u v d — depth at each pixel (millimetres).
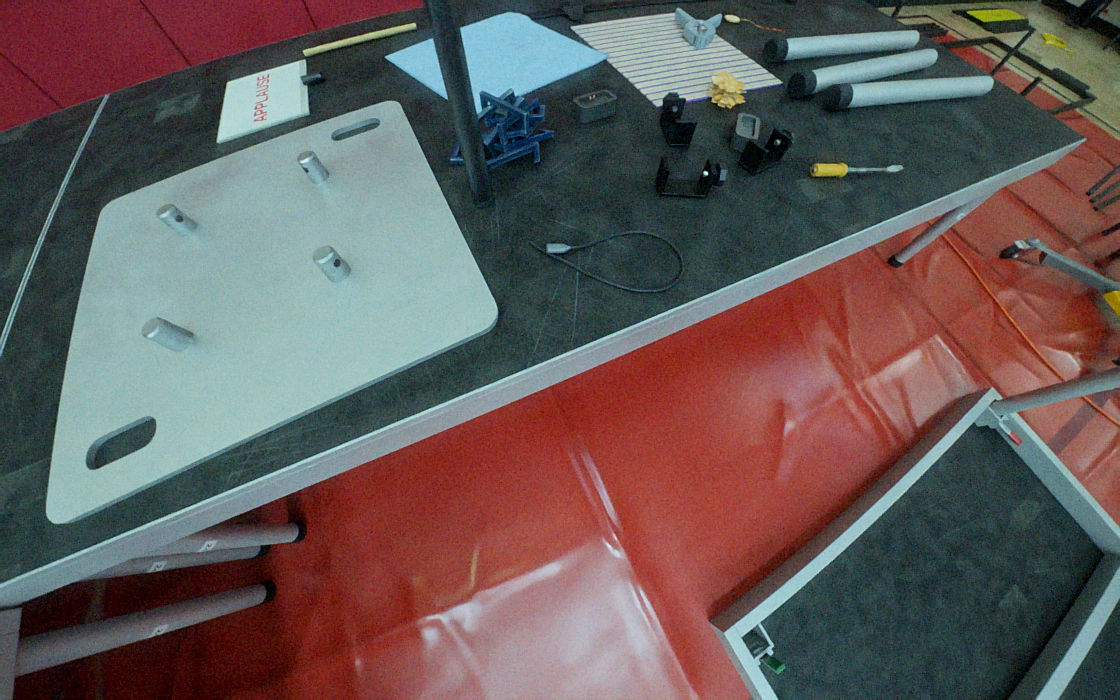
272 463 366
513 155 549
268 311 441
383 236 499
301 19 1401
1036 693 655
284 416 380
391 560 836
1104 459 958
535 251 502
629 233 518
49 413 378
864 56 851
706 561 851
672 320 494
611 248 507
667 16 890
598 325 451
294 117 653
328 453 375
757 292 565
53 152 631
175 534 381
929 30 2414
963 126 718
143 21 1156
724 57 787
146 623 498
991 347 1142
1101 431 1001
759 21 915
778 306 1194
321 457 376
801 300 1208
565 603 807
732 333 1142
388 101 661
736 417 1019
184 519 356
